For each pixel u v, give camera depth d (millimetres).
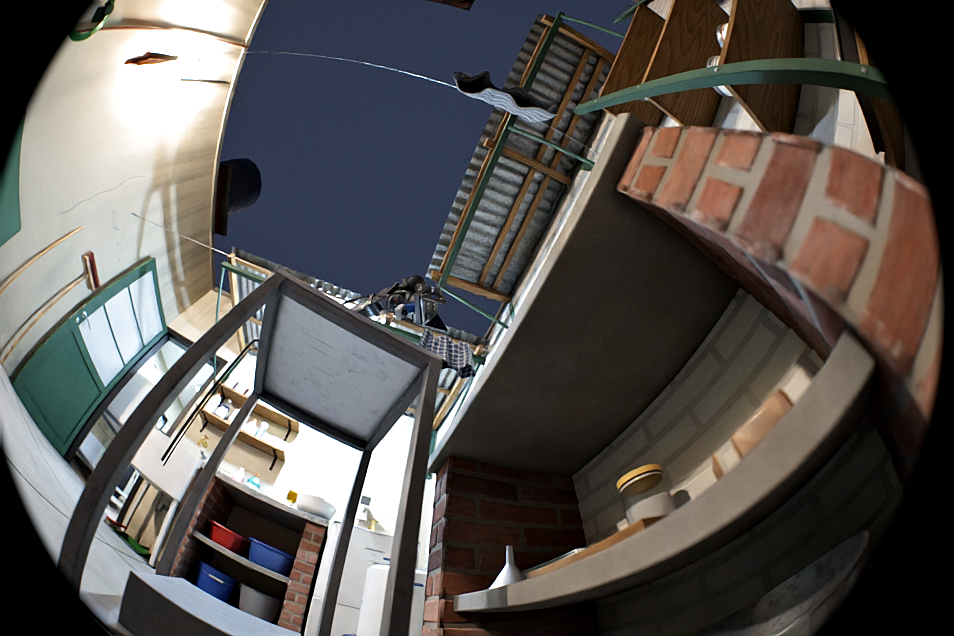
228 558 1054
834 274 76
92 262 953
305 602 851
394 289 963
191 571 692
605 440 719
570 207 1603
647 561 158
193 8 680
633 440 652
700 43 444
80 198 659
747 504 107
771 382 335
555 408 645
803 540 117
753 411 356
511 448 729
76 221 684
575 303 507
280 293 558
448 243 1932
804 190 100
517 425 677
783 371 314
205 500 1017
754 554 196
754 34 194
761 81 204
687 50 473
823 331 132
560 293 498
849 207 58
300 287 554
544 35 1192
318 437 2274
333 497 1884
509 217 1829
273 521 1451
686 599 256
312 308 555
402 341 620
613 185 400
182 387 273
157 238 1764
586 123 1534
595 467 743
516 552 555
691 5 366
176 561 598
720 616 159
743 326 440
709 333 534
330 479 2003
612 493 630
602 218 428
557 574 244
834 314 85
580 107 1034
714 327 523
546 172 1625
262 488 1649
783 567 119
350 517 606
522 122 1538
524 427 681
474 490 681
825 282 84
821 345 175
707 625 166
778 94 255
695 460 445
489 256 1983
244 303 430
